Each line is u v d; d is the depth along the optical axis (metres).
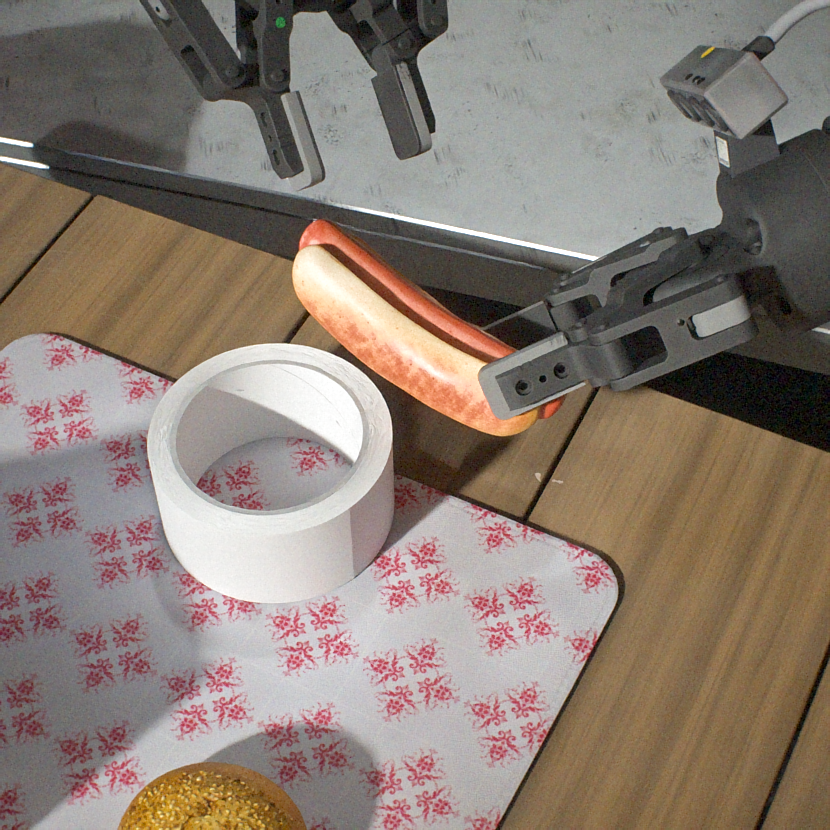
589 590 0.669
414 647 0.652
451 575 0.675
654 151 0.952
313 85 0.995
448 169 0.943
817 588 0.671
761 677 0.644
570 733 0.629
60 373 0.749
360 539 0.659
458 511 0.696
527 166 0.944
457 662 0.648
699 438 0.724
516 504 0.702
